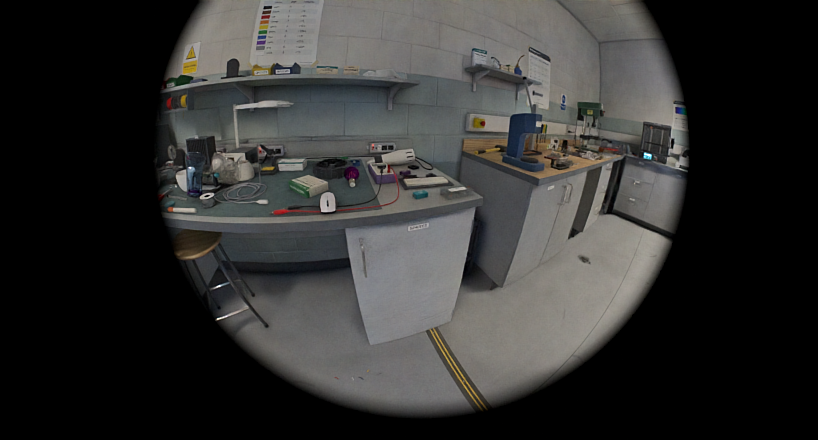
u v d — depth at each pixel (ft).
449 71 4.259
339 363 1.821
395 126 4.034
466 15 4.123
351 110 3.613
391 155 3.086
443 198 2.023
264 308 2.398
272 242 3.371
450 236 2.132
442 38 4.023
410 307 2.177
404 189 2.181
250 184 1.846
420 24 3.759
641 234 4.368
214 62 2.240
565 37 5.943
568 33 6.011
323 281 3.608
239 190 1.626
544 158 4.310
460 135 4.719
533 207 3.033
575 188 3.751
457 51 4.234
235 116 2.521
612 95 7.409
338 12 3.068
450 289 2.394
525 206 3.014
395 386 1.573
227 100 2.548
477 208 4.247
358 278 1.772
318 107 3.349
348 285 3.642
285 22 2.703
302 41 2.940
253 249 3.185
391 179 2.360
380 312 1.998
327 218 1.464
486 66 3.841
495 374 1.702
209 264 2.296
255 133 2.925
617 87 7.048
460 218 2.130
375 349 2.228
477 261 4.178
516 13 4.723
